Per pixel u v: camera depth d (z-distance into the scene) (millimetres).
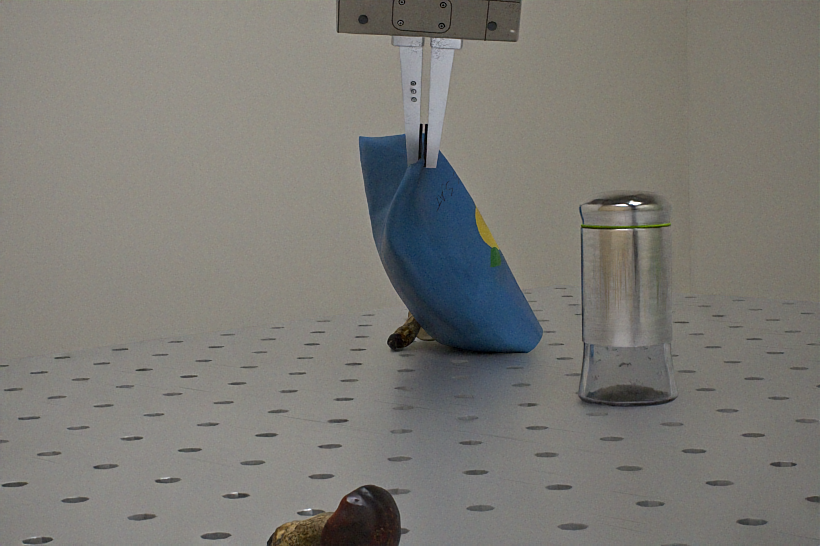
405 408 963
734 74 1905
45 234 1329
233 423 922
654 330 936
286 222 1512
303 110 1521
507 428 884
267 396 1011
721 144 1925
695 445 825
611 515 685
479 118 1693
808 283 1860
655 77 1905
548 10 1764
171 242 1419
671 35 1924
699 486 734
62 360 1195
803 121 1847
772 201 1884
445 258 1137
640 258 930
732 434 851
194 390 1042
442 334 1163
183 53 1420
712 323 1303
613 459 797
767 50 1872
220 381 1075
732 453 803
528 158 1751
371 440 862
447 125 1659
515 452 820
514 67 1728
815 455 793
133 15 1381
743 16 1890
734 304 1427
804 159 1850
